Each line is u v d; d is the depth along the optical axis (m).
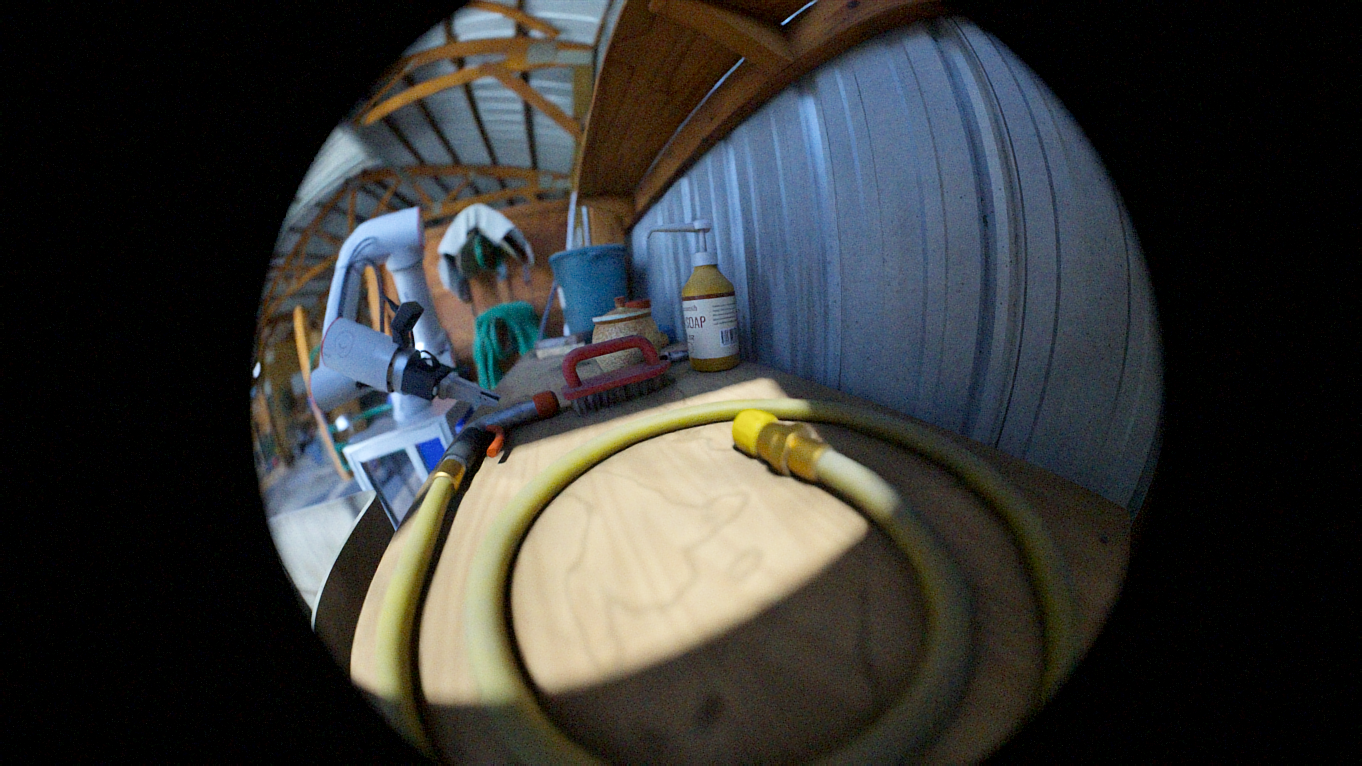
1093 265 0.083
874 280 0.314
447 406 0.649
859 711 0.057
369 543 0.146
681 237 0.765
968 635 0.056
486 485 0.213
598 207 0.894
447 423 0.589
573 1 0.576
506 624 0.097
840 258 0.364
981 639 0.061
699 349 0.454
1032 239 0.132
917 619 0.084
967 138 0.141
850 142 0.257
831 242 0.366
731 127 0.415
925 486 0.161
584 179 0.706
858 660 0.076
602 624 0.105
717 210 0.568
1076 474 0.126
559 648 0.090
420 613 0.086
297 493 1.023
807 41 0.186
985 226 0.173
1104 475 0.095
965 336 0.226
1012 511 0.101
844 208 0.310
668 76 0.319
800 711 0.063
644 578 0.131
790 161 0.351
